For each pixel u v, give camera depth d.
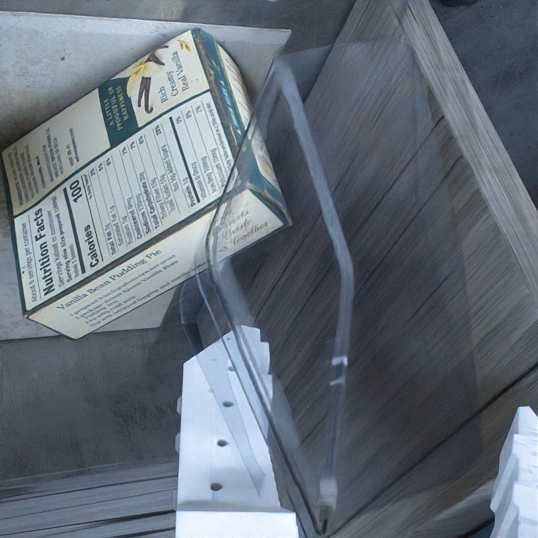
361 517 0.383
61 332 0.358
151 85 0.347
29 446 0.501
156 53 0.353
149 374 0.552
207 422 0.151
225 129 0.324
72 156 0.356
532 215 0.300
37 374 0.527
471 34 0.408
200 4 0.348
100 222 0.337
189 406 0.155
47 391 0.523
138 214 0.329
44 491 0.504
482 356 0.302
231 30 0.362
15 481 0.491
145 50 0.359
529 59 0.436
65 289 0.335
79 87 0.367
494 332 0.295
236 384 0.161
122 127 0.347
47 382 0.526
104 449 0.515
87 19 0.337
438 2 0.383
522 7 0.401
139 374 0.549
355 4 0.366
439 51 0.336
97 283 0.334
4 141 0.382
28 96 0.363
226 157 0.318
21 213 0.364
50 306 0.339
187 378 0.161
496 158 0.311
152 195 0.328
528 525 0.141
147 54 0.358
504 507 0.151
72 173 0.353
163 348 0.565
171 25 0.351
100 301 0.345
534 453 0.155
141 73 0.353
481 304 0.301
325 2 0.365
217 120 0.327
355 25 0.367
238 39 0.368
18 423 0.507
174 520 0.519
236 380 0.162
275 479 0.469
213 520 0.122
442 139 0.316
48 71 0.354
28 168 0.370
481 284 0.300
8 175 0.376
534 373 0.277
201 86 0.337
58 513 0.499
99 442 0.516
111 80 0.363
